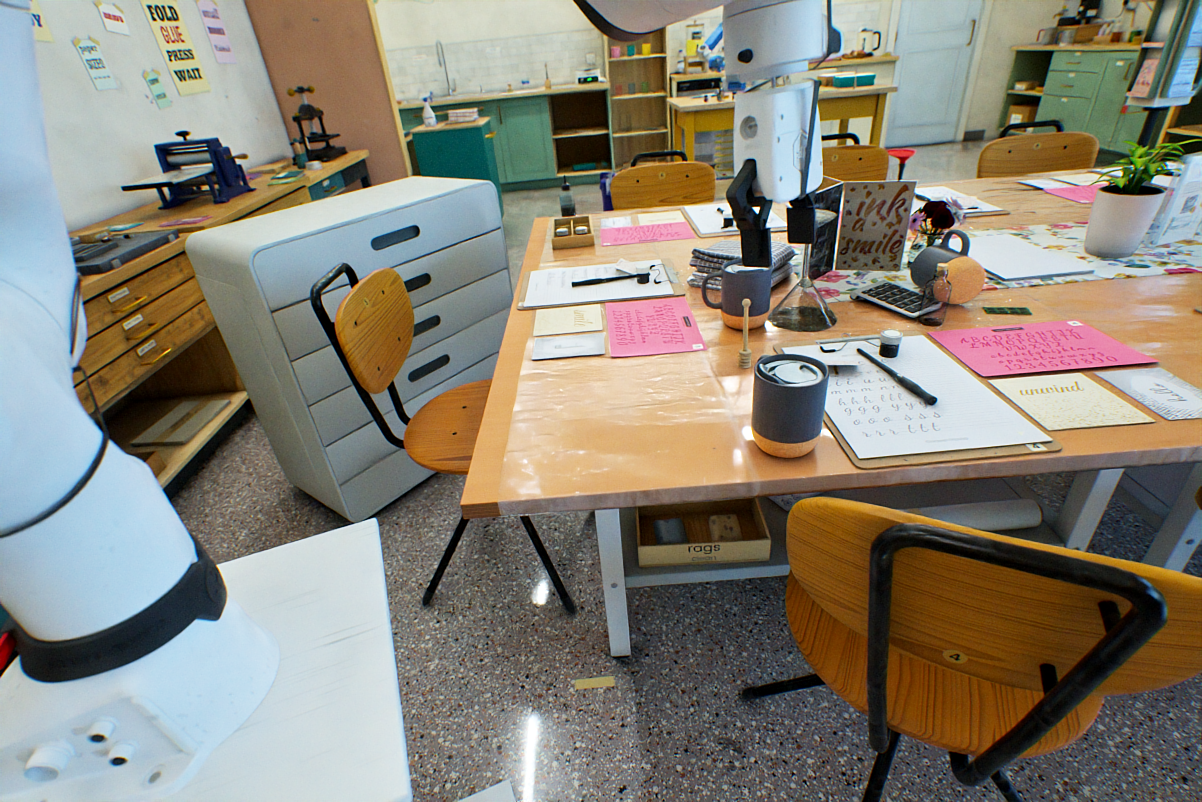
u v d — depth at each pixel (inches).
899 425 29.84
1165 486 52.38
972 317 40.10
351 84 152.93
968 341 37.13
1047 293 42.39
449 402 60.60
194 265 63.58
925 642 26.09
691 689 51.14
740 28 20.92
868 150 85.33
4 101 11.89
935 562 23.13
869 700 26.97
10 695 17.10
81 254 72.32
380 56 149.62
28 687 16.91
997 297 42.53
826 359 36.33
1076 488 46.22
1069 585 21.11
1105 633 21.92
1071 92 208.99
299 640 22.25
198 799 17.62
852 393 32.77
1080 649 22.82
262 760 18.45
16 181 12.68
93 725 16.95
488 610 60.35
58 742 17.13
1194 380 31.45
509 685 52.95
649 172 85.18
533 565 65.13
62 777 17.91
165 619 17.18
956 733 29.34
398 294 57.05
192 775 18.19
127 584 16.29
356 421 68.60
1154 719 45.80
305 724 19.35
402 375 72.00
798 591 37.49
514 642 56.80
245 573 25.53
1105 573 18.17
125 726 17.43
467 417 57.80
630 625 57.33
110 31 101.70
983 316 40.09
